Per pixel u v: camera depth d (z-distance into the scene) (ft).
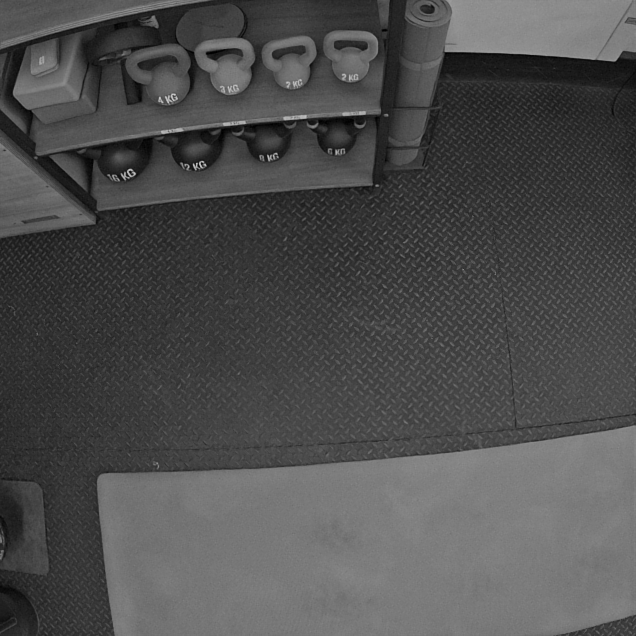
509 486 4.519
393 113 4.196
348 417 4.711
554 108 5.210
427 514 4.507
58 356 4.904
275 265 4.986
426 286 4.899
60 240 5.127
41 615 4.428
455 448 4.625
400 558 4.444
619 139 5.127
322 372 4.791
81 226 5.144
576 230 4.951
